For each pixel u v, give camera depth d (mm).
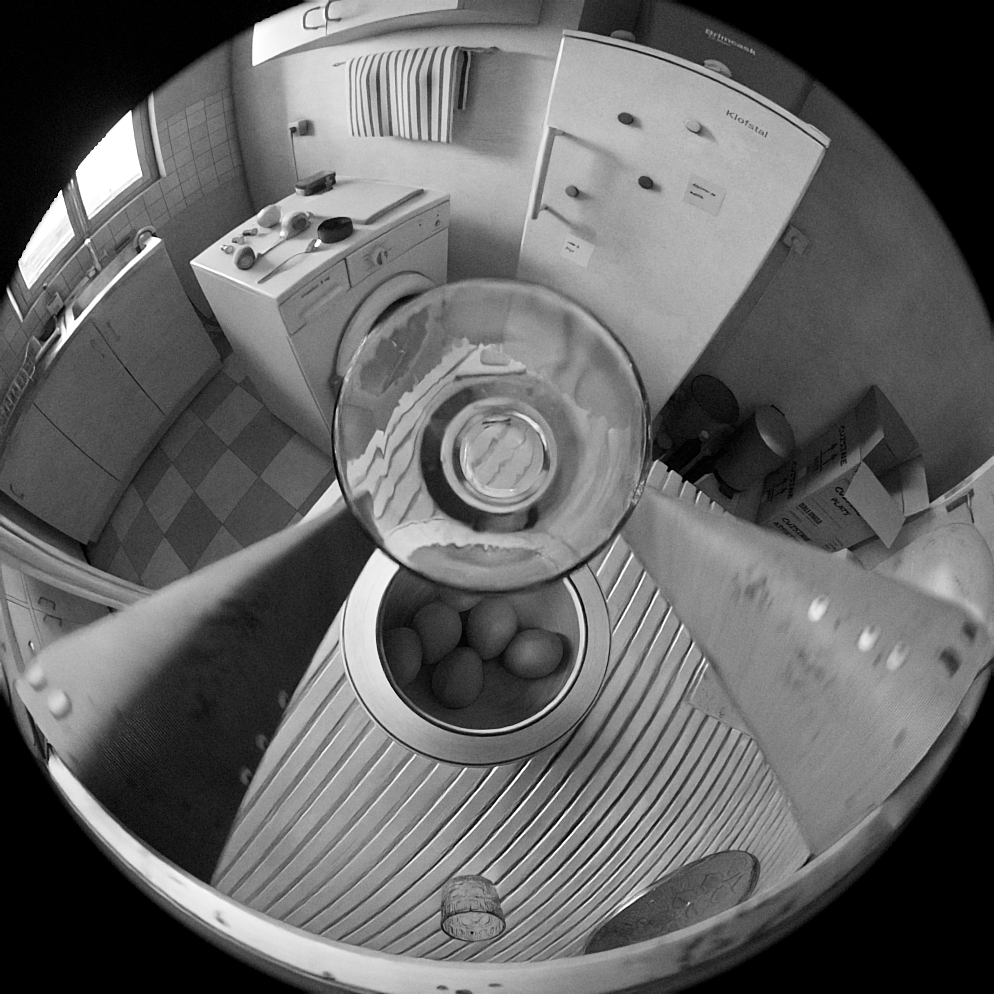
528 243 850
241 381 1519
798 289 883
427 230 879
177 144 593
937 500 663
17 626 268
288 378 956
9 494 423
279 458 1393
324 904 263
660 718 443
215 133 740
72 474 820
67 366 605
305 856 306
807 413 1241
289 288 631
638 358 971
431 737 287
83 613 730
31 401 456
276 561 61
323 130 830
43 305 451
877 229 425
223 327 949
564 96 431
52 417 613
